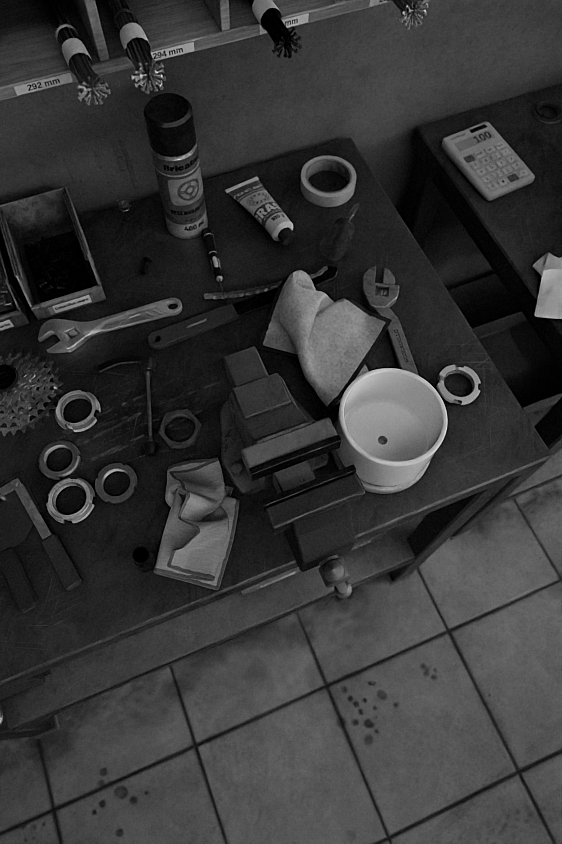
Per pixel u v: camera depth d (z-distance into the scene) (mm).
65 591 747
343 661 1547
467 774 1448
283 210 1001
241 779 1438
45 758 1450
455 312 923
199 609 1305
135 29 536
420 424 821
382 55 969
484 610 1603
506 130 1119
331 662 1546
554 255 1002
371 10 894
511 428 845
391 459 801
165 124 786
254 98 945
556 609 1606
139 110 888
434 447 724
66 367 876
